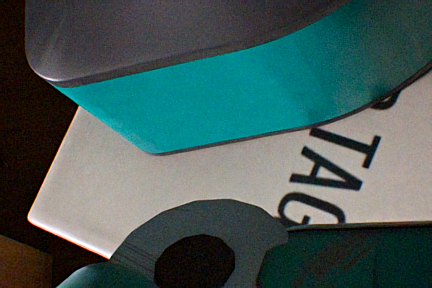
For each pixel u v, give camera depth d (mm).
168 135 179
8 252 243
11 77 290
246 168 183
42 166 275
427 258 71
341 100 170
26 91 286
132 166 193
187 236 81
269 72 155
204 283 75
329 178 176
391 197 171
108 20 150
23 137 281
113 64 151
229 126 176
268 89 161
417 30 161
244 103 166
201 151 188
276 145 182
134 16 149
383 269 71
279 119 174
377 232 76
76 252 262
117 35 150
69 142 201
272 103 167
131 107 166
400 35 159
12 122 284
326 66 157
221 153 186
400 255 72
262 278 74
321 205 175
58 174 199
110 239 190
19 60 291
